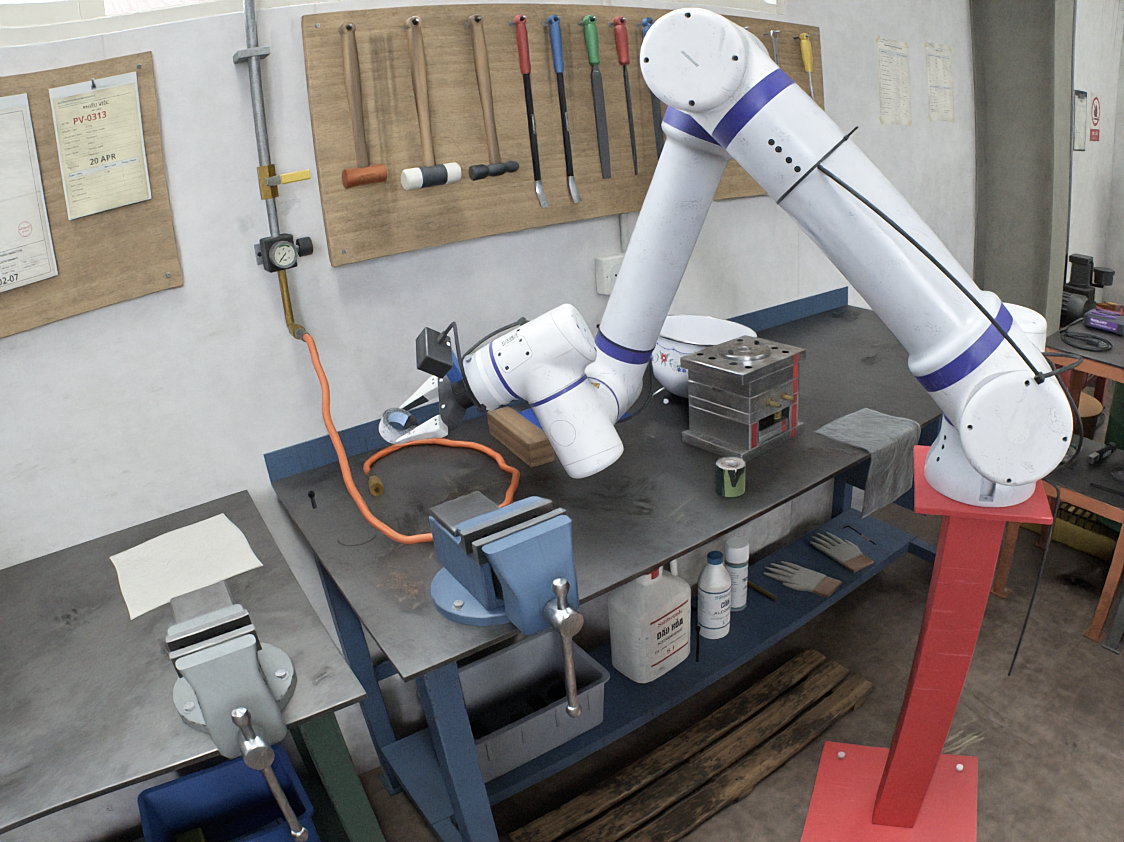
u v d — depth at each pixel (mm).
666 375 1564
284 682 833
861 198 803
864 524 2341
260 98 1145
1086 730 1522
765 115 829
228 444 1344
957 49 2348
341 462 1147
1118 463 1918
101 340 1151
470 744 1024
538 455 1378
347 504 1299
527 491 1295
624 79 1511
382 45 1247
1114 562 1731
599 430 1142
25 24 948
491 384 1135
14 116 933
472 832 1083
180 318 1228
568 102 1499
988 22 2377
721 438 1370
